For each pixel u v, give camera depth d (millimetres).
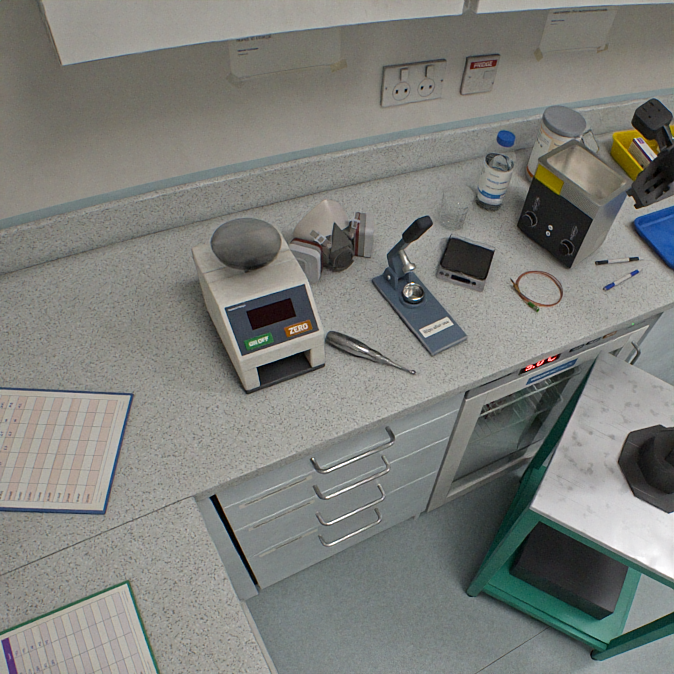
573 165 1325
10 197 966
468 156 1468
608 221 1321
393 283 1197
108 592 836
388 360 1123
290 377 1065
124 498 909
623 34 1421
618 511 1255
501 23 1219
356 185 1351
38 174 963
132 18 634
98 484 905
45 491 881
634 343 1560
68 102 897
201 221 1205
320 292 1182
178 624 842
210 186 1149
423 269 1269
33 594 814
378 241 1281
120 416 966
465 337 1190
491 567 1583
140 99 960
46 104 879
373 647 1731
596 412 1367
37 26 783
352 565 1832
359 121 1244
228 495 1064
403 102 1248
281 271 967
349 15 774
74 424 941
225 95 1038
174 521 910
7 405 930
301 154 1236
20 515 860
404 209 1345
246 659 841
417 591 1837
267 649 1664
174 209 1146
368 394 1094
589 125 1607
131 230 1130
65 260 1091
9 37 773
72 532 867
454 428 1417
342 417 1060
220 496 1051
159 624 836
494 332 1228
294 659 1668
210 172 1153
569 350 1379
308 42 1037
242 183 1184
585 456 1303
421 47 1170
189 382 1028
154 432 971
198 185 1133
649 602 1984
